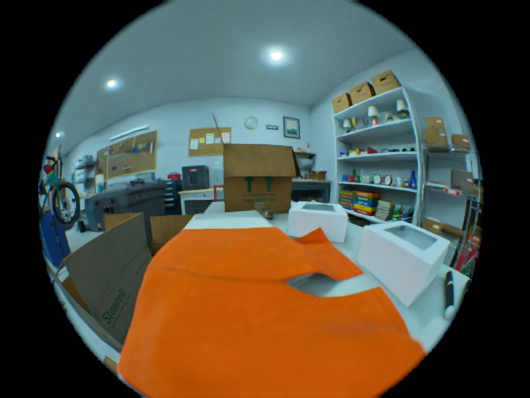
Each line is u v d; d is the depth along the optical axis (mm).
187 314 83
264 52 1021
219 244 240
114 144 1640
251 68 1379
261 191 576
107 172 1709
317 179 2296
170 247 210
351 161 1628
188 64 1023
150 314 76
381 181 1163
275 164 528
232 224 363
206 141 2299
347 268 195
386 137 1034
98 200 588
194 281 134
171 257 178
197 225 348
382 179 1142
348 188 1782
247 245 239
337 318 94
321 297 140
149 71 800
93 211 1323
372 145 1287
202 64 1115
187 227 328
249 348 57
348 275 177
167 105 1896
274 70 1428
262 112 2439
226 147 501
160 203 1472
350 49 608
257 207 585
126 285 225
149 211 1159
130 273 266
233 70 1393
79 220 1181
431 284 63
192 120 2142
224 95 2128
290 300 127
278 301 125
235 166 495
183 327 64
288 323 88
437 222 385
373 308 97
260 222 380
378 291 120
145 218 1061
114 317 108
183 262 171
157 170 2159
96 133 1284
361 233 340
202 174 2015
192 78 1385
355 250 254
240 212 498
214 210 684
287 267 171
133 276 277
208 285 133
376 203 1218
